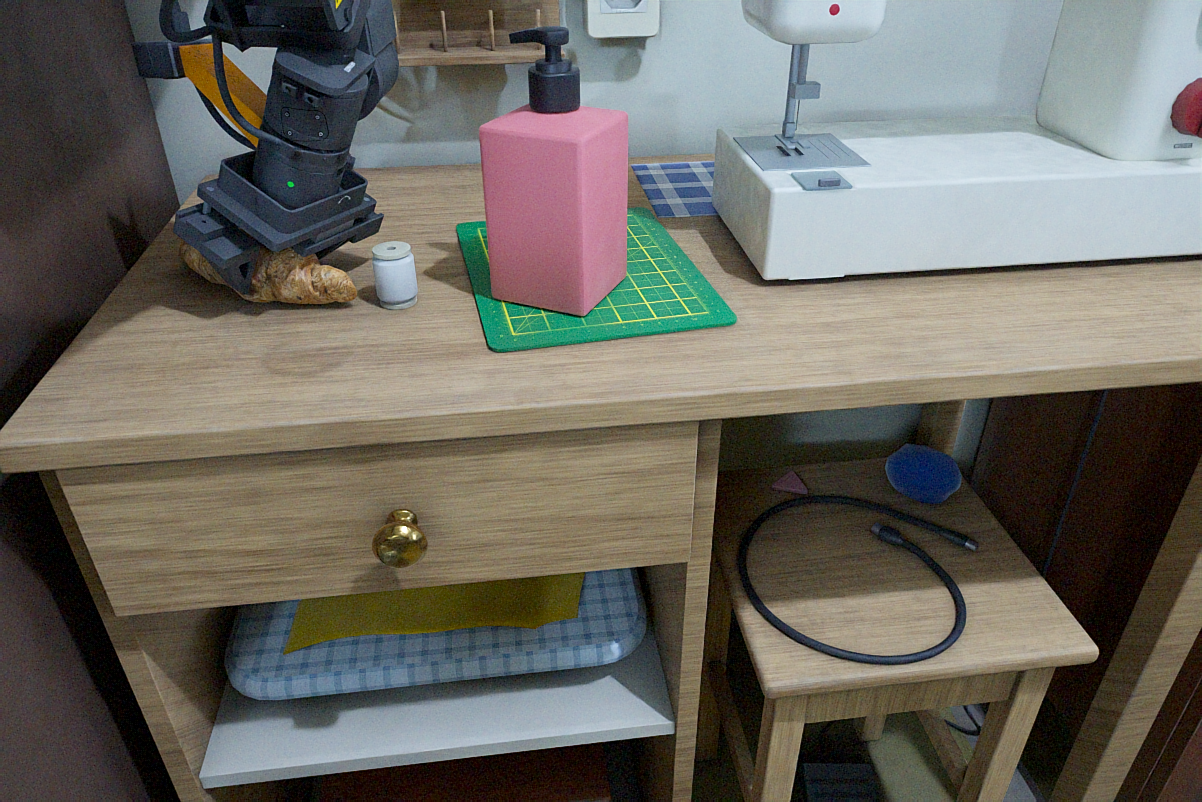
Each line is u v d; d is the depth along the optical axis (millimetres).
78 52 716
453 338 599
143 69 612
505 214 599
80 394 538
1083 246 682
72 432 503
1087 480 983
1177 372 580
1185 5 613
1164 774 899
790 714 774
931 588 815
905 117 978
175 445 509
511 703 767
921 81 959
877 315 627
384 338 599
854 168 662
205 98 615
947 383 559
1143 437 891
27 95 632
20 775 562
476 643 757
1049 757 1176
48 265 643
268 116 561
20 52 626
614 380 551
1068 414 1008
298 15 532
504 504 572
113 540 547
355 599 801
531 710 760
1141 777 931
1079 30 698
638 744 1027
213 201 577
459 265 704
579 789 911
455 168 919
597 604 796
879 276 684
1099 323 615
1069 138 724
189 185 914
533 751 950
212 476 531
